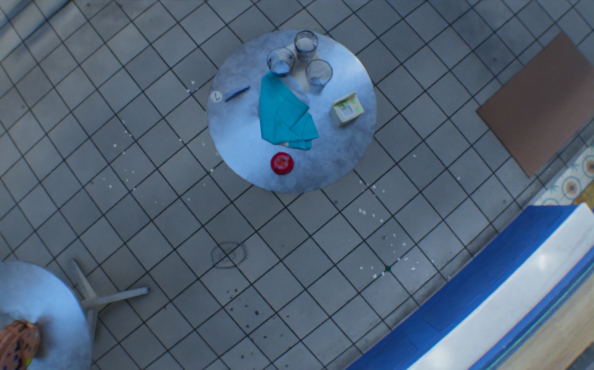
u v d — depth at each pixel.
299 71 1.380
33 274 1.319
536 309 1.531
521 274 1.568
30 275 1.319
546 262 1.572
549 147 2.084
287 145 1.342
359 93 1.376
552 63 2.124
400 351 1.738
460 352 1.541
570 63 2.125
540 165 2.075
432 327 1.733
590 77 2.120
